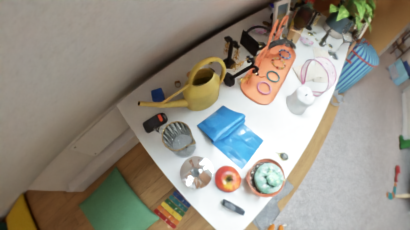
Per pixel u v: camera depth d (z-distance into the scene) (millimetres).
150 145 406
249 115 445
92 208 707
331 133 998
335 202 752
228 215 320
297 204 785
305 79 484
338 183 813
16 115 85
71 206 756
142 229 694
